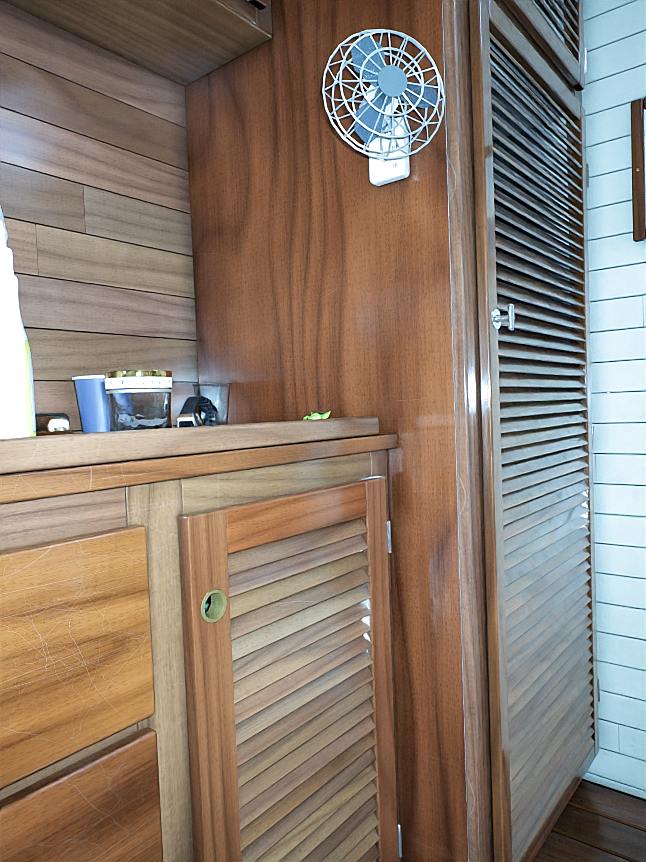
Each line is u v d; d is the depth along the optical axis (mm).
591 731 1379
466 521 948
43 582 552
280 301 1158
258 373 1204
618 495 1407
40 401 1051
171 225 1266
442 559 976
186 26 1086
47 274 1062
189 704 695
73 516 596
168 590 682
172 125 1269
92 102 1129
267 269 1174
